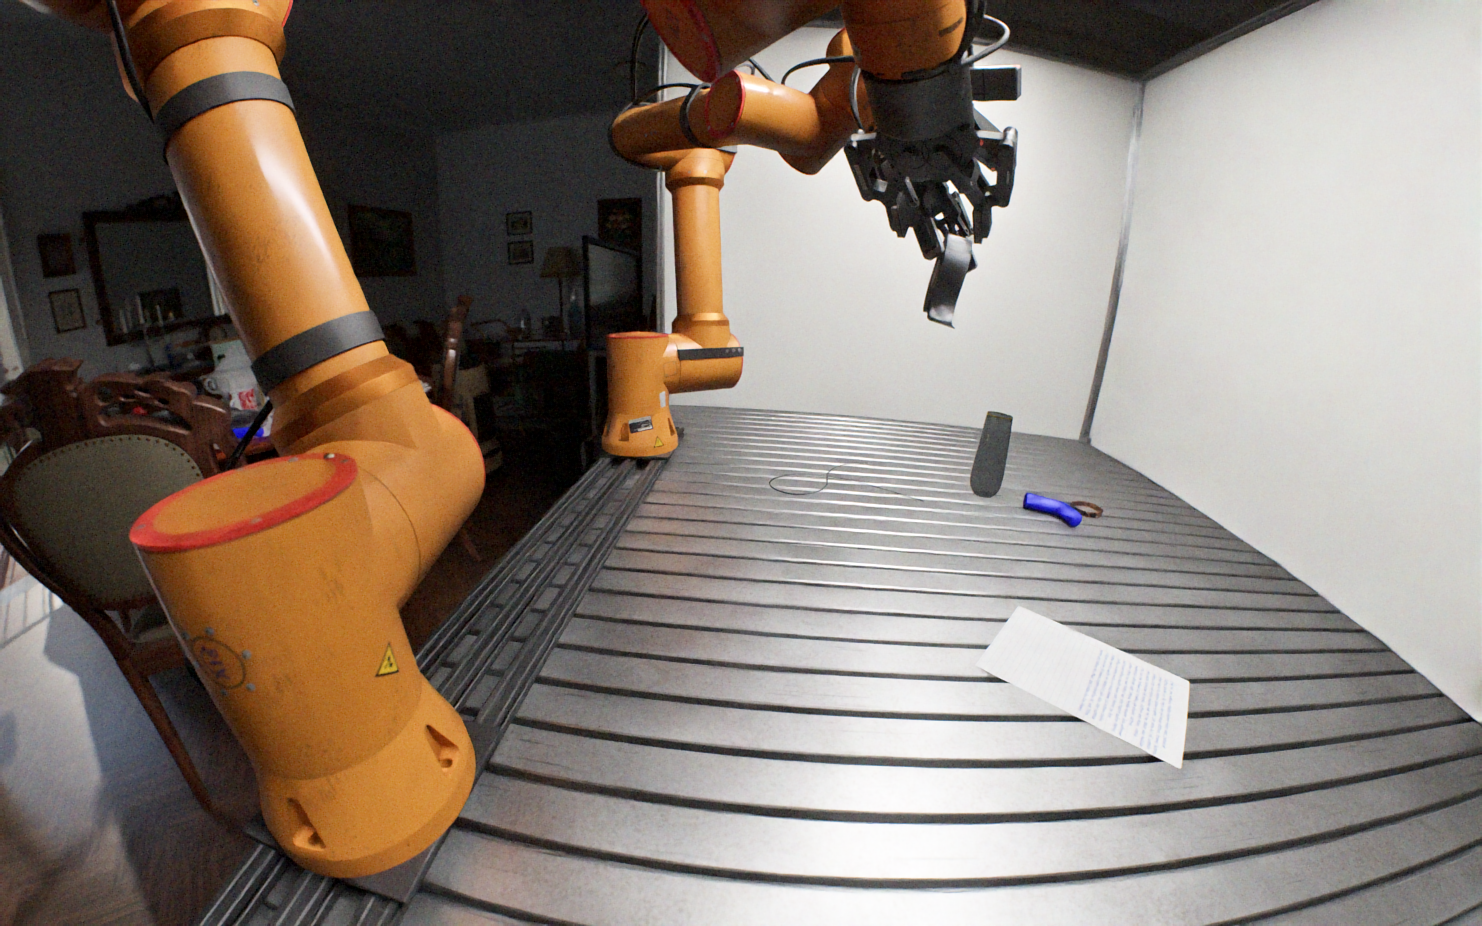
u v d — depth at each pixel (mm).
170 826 826
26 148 1139
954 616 533
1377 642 427
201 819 868
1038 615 527
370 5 2022
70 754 898
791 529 719
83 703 1073
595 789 342
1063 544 694
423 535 291
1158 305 953
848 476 926
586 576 556
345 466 226
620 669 451
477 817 305
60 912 548
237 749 1075
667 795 334
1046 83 912
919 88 255
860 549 668
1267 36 468
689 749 382
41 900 547
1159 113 819
